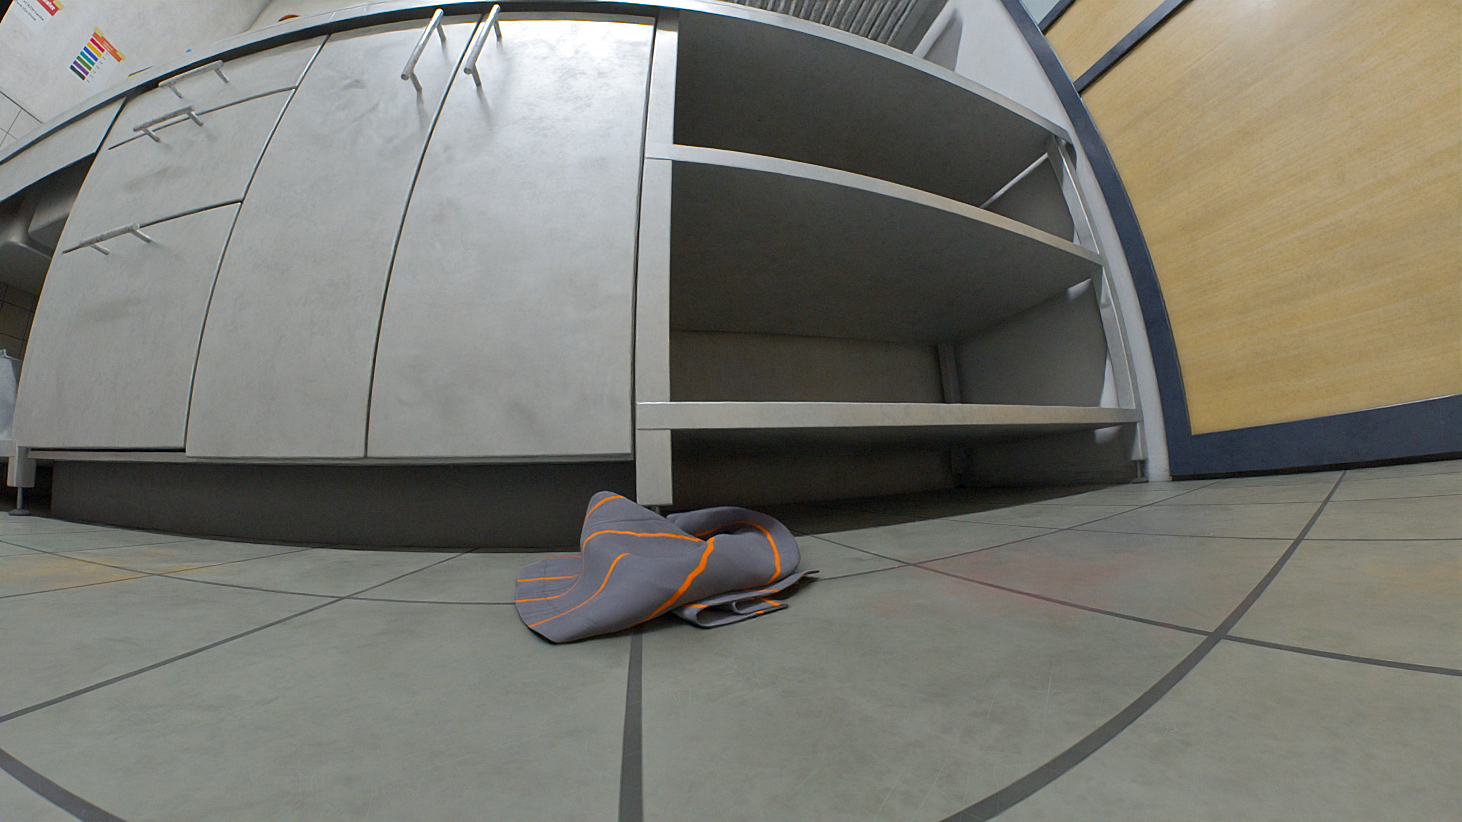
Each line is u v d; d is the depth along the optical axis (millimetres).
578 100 439
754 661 143
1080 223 721
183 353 266
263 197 313
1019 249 662
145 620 82
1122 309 694
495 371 375
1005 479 1061
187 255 273
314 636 125
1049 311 891
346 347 334
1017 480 1017
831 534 467
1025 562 239
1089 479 796
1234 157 384
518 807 62
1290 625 72
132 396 233
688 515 340
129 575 119
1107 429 750
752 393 1116
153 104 240
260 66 313
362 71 364
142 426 237
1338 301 275
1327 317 295
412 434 344
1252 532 177
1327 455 303
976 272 765
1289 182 308
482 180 395
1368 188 193
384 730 78
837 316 1016
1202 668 75
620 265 422
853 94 708
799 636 166
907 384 1249
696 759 85
